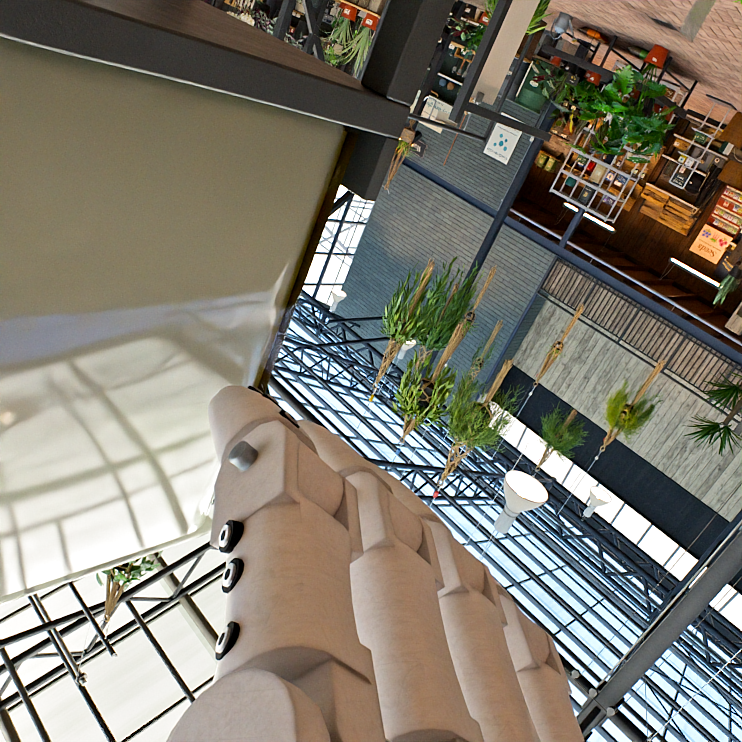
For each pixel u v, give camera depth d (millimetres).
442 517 8457
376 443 9808
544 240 12359
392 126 383
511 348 13456
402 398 5344
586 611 8773
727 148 9786
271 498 70
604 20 7322
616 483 12706
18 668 4542
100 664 5143
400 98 374
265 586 62
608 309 11705
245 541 68
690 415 11637
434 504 8538
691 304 12695
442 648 78
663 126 8508
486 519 9752
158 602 5588
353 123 361
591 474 12992
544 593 8474
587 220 14780
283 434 77
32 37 230
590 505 10843
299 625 57
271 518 68
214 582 5773
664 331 11151
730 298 13034
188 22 313
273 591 61
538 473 14069
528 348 13572
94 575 5691
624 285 11480
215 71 287
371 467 107
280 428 79
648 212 13856
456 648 92
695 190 12848
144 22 254
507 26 1721
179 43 268
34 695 4877
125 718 4875
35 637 5225
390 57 362
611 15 6824
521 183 11041
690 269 12576
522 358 13689
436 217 13894
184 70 277
